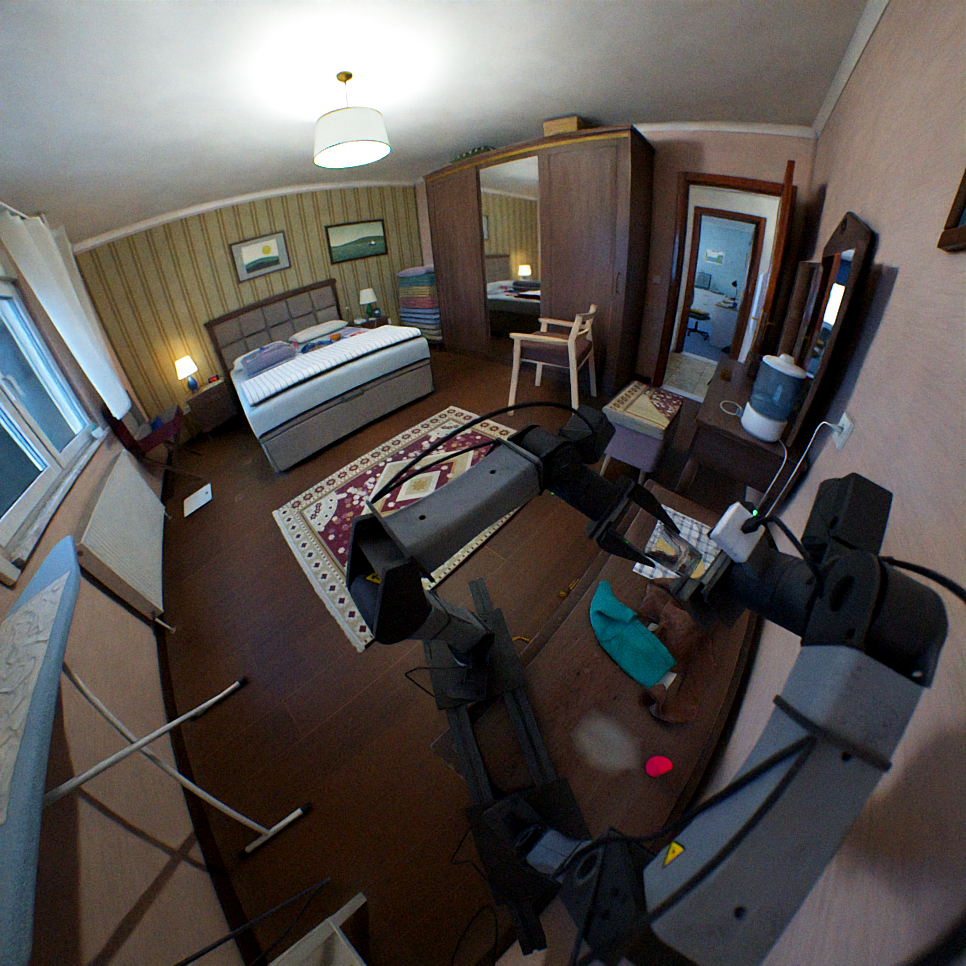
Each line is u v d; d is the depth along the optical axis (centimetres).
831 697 6.6
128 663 61.2
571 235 205.8
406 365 253.9
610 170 151.8
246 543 152.5
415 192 337.6
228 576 132.7
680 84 79.6
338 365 206.1
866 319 43.5
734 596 21.9
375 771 70.6
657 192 178.0
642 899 5.5
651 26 44.7
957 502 13.3
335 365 200.2
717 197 225.3
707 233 509.3
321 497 182.5
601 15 44.6
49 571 31.6
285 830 47.1
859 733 5.0
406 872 43.2
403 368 248.3
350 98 98.5
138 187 83.0
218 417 259.0
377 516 27.1
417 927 29.4
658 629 58.2
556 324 241.4
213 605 117.0
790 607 15.4
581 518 160.3
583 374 276.6
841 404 56.0
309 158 167.8
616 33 53.4
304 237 269.9
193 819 36.9
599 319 235.3
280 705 84.8
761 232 214.4
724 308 386.4
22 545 33.9
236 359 261.6
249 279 245.9
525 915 17.6
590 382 263.9
